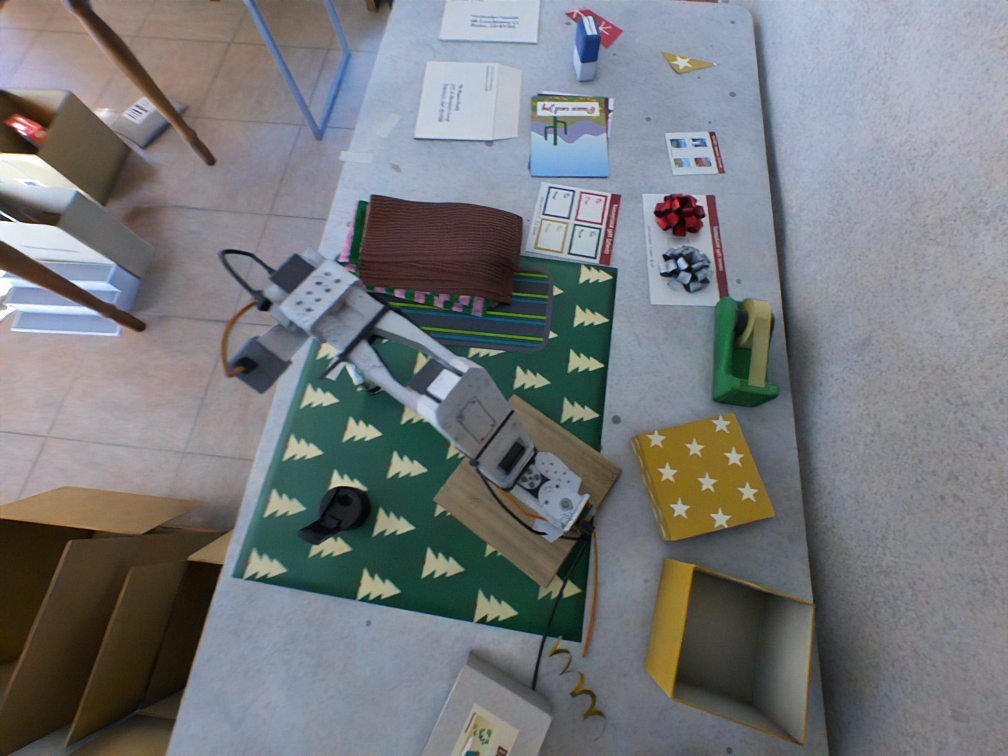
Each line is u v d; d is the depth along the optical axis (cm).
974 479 33.8
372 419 54.7
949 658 34.3
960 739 32.9
